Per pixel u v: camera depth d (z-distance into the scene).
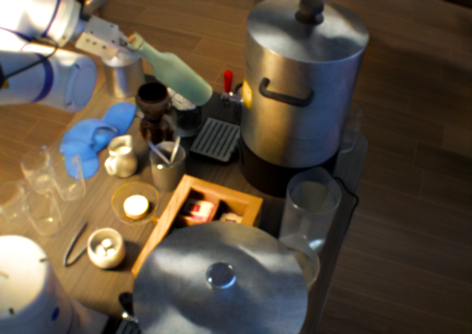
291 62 0.934
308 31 0.958
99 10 3.104
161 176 1.211
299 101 0.944
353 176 1.312
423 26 3.146
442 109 2.622
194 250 0.646
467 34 3.128
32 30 0.872
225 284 0.581
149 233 1.177
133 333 0.994
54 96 0.802
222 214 1.177
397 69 2.824
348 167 1.331
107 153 1.330
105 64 1.390
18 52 0.713
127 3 3.162
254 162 1.196
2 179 2.200
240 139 1.230
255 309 0.594
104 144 1.326
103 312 1.042
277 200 1.253
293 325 0.598
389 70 2.813
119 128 1.386
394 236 2.088
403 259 2.016
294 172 1.164
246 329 0.580
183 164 1.219
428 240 2.079
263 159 1.169
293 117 1.037
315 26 0.968
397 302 1.889
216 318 0.584
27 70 0.712
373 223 2.128
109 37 0.971
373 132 2.481
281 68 0.955
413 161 2.368
